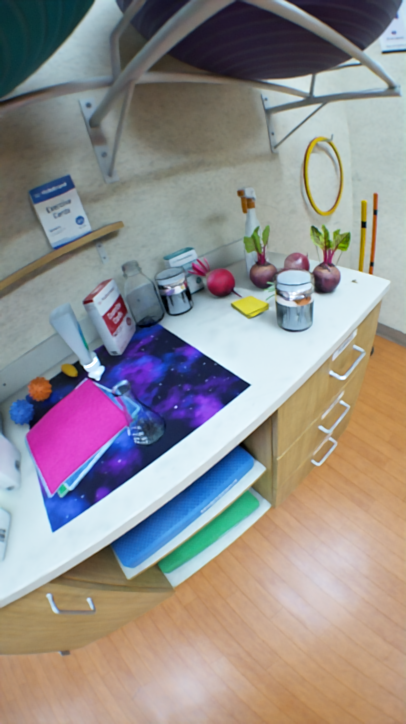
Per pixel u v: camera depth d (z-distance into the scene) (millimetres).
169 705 398
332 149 948
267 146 742
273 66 284
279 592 718
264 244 616
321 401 613
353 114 857
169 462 353
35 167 401
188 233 741
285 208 942
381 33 154
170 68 421
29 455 409
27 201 430
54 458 383
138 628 673
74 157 443
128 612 556
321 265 567
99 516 302
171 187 634
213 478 648
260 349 496
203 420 397
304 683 407
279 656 518
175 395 451
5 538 275
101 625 498
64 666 504
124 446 388
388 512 820
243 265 851
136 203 600
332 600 636
